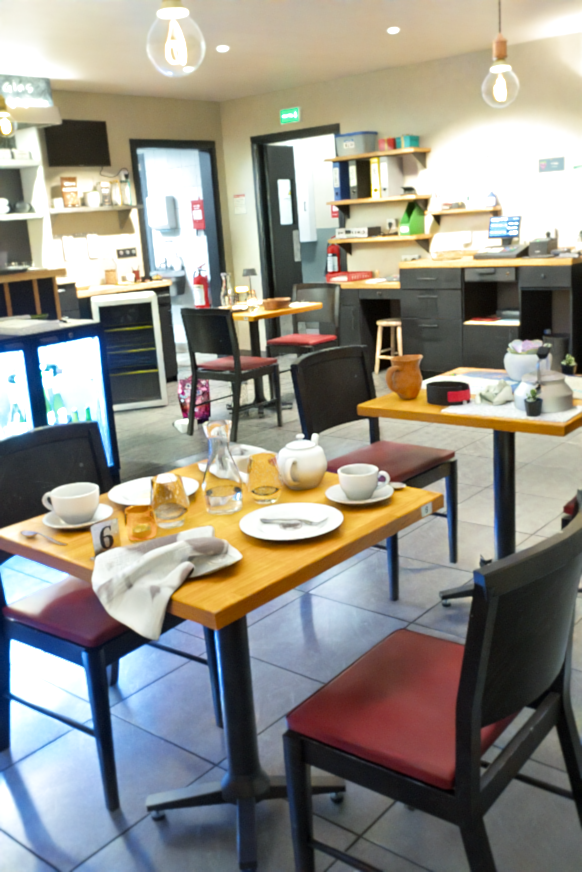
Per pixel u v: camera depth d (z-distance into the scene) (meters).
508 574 1.278
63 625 2.058
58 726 2.469
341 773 1.570
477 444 5.033
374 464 3.158
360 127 7.387
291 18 5.034
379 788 1.520
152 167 9.127
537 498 4.057
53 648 2.094
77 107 7.121
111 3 4.408
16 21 4.638
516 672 1.387
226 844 1.954
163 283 7.437
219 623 1.420
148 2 4.441
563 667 1.677
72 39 5.170
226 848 1.942
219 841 1.965
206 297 8.916
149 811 2.033
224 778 2.046
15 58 5.605
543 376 2.547
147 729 2.423
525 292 6.260
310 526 1.740
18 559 3.762
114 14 4.639
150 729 2.422
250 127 8.156
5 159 6.445
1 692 2.285
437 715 1.575
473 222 6.919
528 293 6.299
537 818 1.966
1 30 4.816
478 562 3.385
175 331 9.487
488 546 3.534
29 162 6.526
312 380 3.304
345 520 1.784
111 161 7.437
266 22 5.091
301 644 2.839
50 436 2.384
